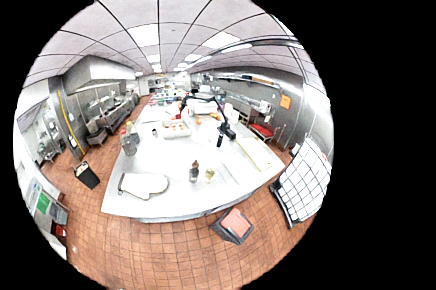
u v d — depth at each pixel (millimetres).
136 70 5039
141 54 2227
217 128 1051
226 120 911
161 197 483
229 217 577
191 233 800
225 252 444
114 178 584
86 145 2270
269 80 1390
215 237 687
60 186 1020
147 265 372
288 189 533
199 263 391
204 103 1459
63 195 863
